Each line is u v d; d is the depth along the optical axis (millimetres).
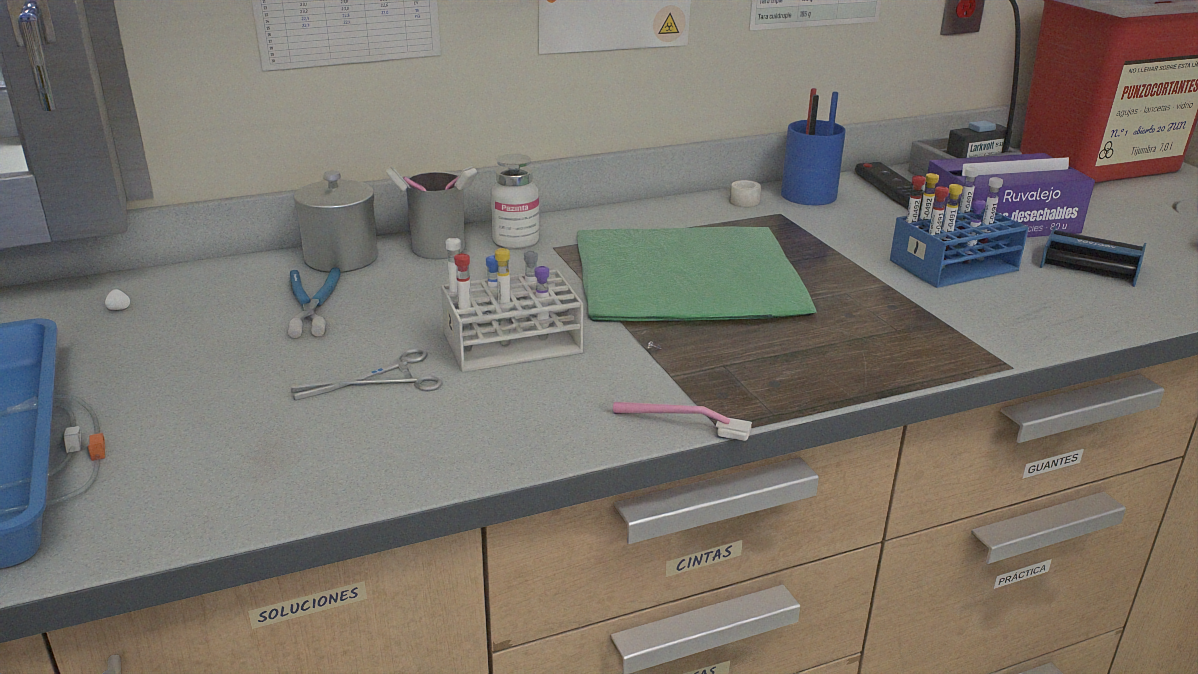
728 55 1437
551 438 930
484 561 933
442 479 874
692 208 1437
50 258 1200
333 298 1176
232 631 850
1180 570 1399
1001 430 1114
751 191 1433
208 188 1250
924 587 1191
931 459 1091
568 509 929
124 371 1027
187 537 804
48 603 748
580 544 954
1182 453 1270
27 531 763
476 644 961
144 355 1056
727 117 1481
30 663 791
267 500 846
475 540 904
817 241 1334
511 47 1314
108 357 1051
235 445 915
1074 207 1351
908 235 1245
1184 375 1197
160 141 1205
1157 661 1493
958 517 1155
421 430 939
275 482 868
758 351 1074
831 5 1461
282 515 829
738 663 1124
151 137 1199
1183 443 1260
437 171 1351
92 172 1082
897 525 1120
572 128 1397
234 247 1277
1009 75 1644
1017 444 1136
